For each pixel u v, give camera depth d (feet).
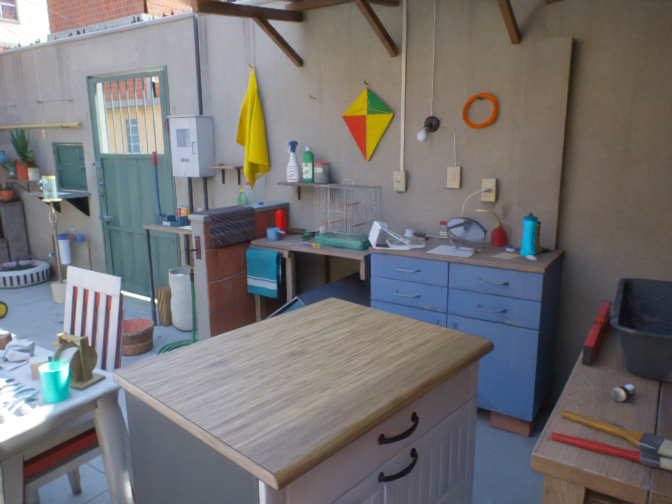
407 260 8.751
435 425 4.425
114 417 5.310
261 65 11.546
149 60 13.571
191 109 13.031
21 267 18.018
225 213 10.113
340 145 10.777
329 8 10.352
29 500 6.757
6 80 17.763
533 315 7.738
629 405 3.704
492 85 8.875
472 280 8.172
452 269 8.327
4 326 13.453
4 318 14.070
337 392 3.801
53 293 15.269
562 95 8.104
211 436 3.281
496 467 7.507
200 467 3.454
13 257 18.500
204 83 12.615
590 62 8.002
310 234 10.857
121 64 14.225
